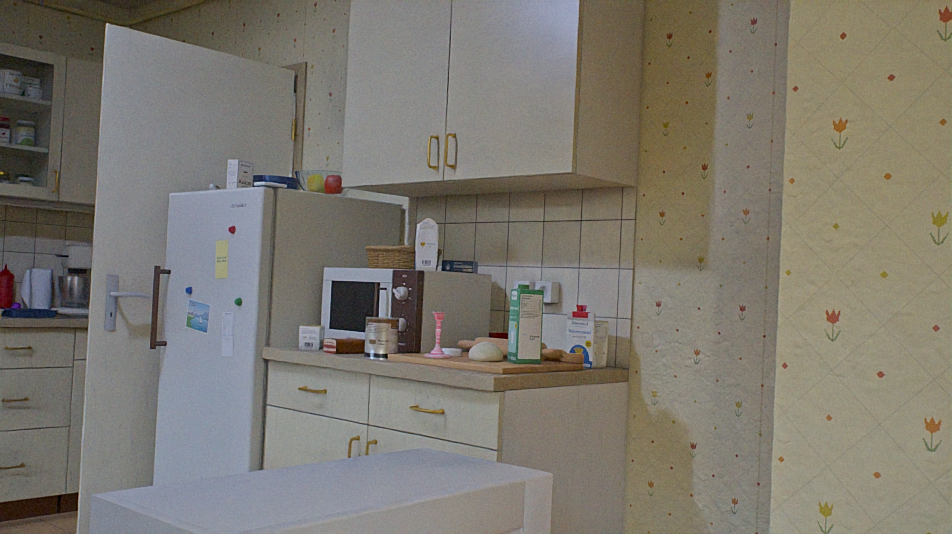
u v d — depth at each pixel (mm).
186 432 3230
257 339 2995
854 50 1271
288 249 3079
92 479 3298
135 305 3407
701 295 2626
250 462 2984
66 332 4196
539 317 2549
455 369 2472
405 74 3017
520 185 2897
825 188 1289
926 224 1197
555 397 2503
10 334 4016
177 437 3269
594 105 2613
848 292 1260
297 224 3104
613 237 2826
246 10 4257
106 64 3309
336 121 3773
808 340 1294
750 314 2524
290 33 4017
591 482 2636
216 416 3109
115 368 3354
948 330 1174
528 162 2648
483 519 1646
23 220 4609
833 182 1282
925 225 1198
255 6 4209
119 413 3369
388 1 3091
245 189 3063
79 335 4240
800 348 1301
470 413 2398
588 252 2886
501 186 2949
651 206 2751
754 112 2545
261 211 3001
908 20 1225
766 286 2497
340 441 2741
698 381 2619
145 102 3422
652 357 2723
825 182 1289
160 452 3341
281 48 4057
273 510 1409
